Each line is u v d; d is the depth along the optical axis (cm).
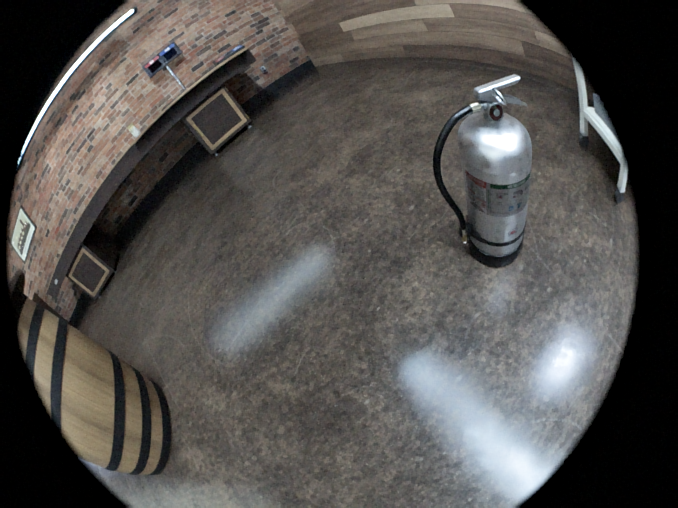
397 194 99.3
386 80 176.2
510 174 40.1
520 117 89.6
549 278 53.0
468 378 52.7
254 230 131.3
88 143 206.5
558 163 67.2
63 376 43.1
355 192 111.5
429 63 168.7
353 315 79.2
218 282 121.5
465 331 60.0
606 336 31.6
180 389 93.3
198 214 183.4
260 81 302.4
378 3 154.9
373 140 129.4
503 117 38.9
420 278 75.4
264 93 314.5
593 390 26.8
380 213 97.9
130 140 245.5
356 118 153.8
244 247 127.1
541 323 48.7
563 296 47.8
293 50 298.0
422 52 178.5
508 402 43.2
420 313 69.4
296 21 253.4
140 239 242.9
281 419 68.6
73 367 50.3
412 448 48.6
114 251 258.4
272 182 152.1
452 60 157.5
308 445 60.2
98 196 186.4
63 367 45.3
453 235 77.6
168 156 287.8
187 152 300.0
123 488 63.7
